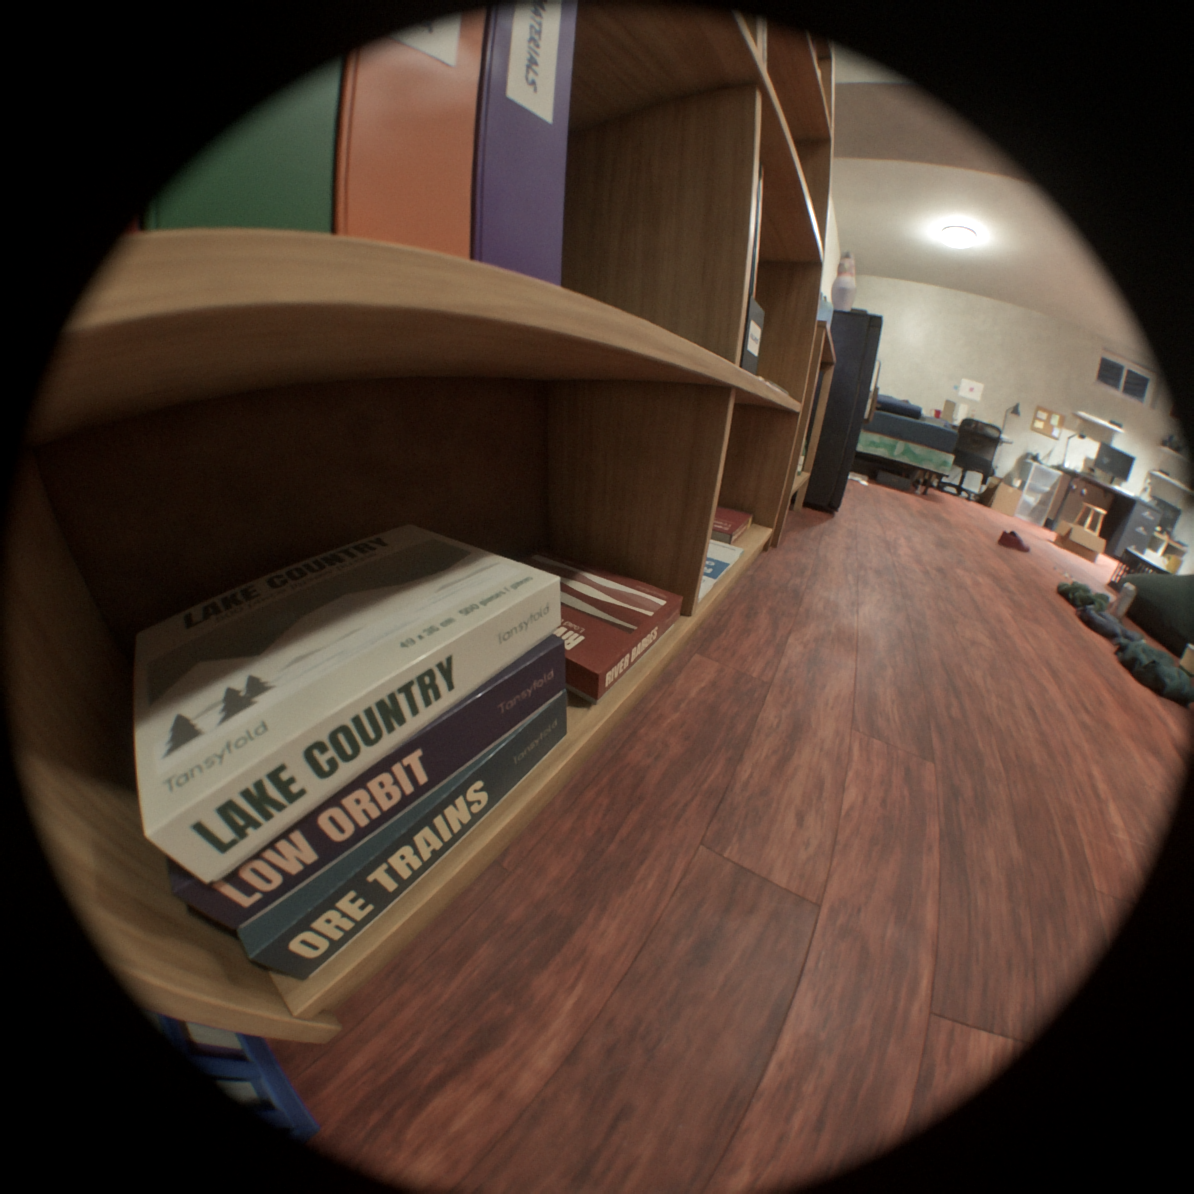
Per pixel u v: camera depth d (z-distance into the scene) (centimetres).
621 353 19.4
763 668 54.0
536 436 52.4
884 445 255.6
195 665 14.4
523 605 22.6
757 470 90.1
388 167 7.2
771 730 43.4
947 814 31.1
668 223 31.0
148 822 7.3
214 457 21.6
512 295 11.7
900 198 154.8
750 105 19.5
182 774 9.3
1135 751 31.6
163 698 12.1
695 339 36.2
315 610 19.8
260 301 5.8
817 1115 11.5
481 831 24.8
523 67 7.5
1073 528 178.2
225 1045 9.8
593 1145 11.3
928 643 61.8
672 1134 11.8
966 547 131.3
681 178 27.5
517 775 27.5
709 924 24.7
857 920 23.6
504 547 55.2
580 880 27.9
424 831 19.9
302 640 17.2
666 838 31.5
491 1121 12.1
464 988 19.6
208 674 14.0
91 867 6.1
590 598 46.2
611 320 16.7
